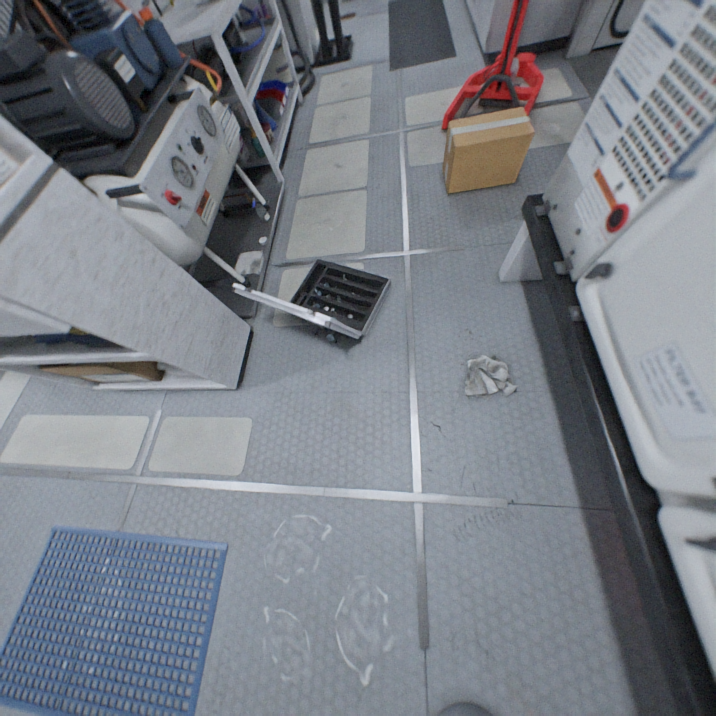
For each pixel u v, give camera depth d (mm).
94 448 1071
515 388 863
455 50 1890
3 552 961
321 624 722
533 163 1297
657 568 417
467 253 1145
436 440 861
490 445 827
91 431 1107
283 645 718
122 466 1016
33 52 610
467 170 1202
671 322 375
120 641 787
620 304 465
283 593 765
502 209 1212
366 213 1360
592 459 767
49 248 487
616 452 487
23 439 1152
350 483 853
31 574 912
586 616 641
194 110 877
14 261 443
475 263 1117
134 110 847
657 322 395
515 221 1171
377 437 897
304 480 881
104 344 737
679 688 378
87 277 545
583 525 710
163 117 896
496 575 700
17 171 453
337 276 1208
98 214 569
